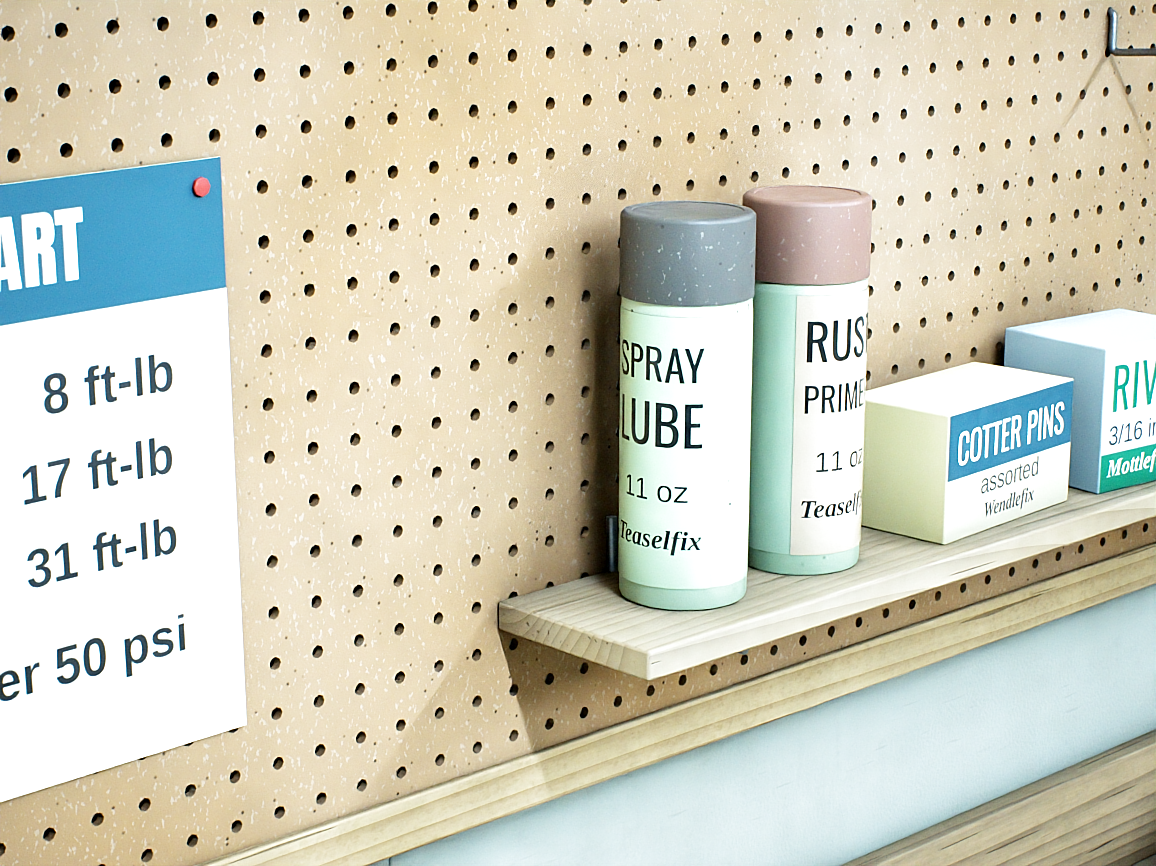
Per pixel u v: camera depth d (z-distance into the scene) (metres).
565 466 1.256
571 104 1.212
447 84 1.154
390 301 1.154
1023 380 1.406
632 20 1.231
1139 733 1.753
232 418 1.101
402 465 1.178
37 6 0.993
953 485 1.334
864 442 1.362
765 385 1.264
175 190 1.054
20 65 0.993
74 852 1.083
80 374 1.038
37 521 1.036
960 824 1.588
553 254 1.223
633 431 1.211
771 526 1.279
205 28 1.053
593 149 1.229
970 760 1.609
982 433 1.347
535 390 1.231
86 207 1.025
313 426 1.135
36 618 1.044
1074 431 1.451
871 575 1.283
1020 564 1.559
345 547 1.162
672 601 1.220
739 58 1.291
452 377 1.190
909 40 1.387
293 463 1.131
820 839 1.511
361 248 1.136
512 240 1.201
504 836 1.314
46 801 1.068
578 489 1.265
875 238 1.398
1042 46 1.476
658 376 1.194
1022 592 1.560
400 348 1.164
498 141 1.183
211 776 1.130
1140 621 1.726
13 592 1.034
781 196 1.256
